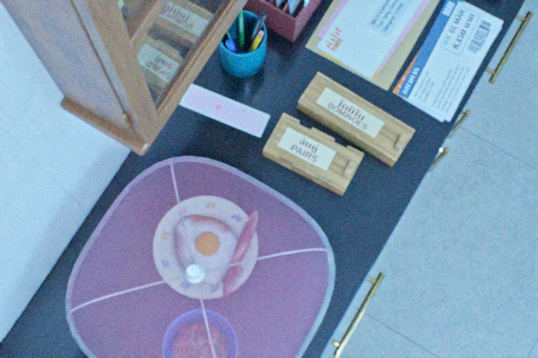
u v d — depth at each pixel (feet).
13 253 3.605
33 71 2.815
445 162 7.284
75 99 3.079
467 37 4.550
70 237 4.255
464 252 7.083
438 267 7.047
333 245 4.261
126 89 2.537
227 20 3.191
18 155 3.082
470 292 6.997
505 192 7.223
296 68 4.505
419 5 4.600
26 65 2.743
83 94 2.908
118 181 4.330
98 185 4.212
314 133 4.310
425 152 4.395
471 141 7.337
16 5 2.295
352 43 4.527
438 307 6.961
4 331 4.091
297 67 4.507
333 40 4.530
